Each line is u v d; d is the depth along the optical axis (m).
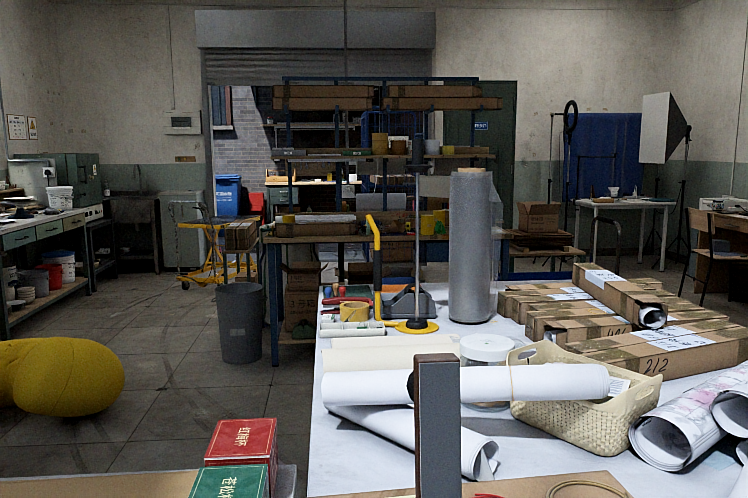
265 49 6.397
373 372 1.166
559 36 6.715
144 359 3.795
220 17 6.176
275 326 3.606
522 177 6.950
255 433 0.961
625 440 1.110
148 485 0.971
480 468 1.058
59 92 6.350
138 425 2.896
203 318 4.694
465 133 6.823
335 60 6.501
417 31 6.353
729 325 1.651
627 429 1.107
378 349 1.414
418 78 3.937
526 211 4.385
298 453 2.622
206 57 6.388
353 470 1.066
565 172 6.671
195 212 6.307
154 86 6.467
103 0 6.285
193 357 3.825
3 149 5.231
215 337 4.224
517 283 2.495
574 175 6.665
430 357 0.325
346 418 1.240
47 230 4.578
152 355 3.867
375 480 1.034
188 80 6.484
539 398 1.088
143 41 6.383
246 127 9.228
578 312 1.790
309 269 3.970
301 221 3.739
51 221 4.685
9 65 5.357
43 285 4.696
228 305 3.619
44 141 5.992
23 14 5.624
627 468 1.067
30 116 5.719
